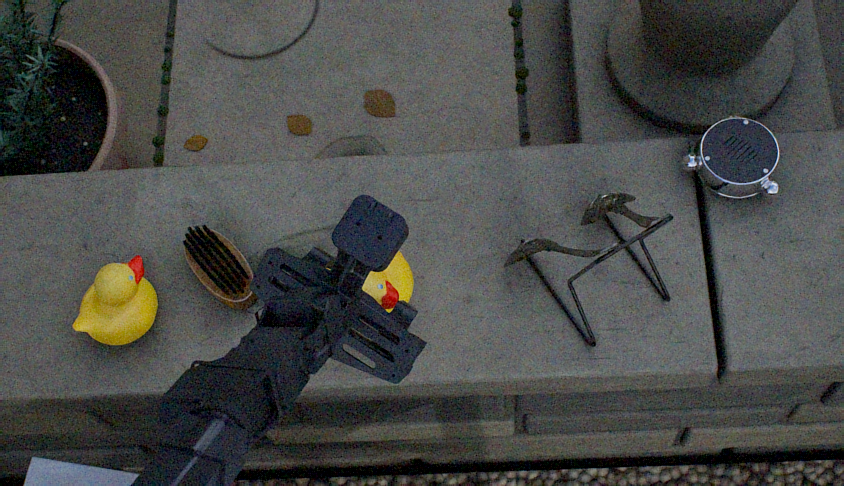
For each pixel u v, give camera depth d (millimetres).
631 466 1553
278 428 1345
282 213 1169
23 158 1519
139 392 1106
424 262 1132
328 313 847
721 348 1080
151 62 1936
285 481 1520
